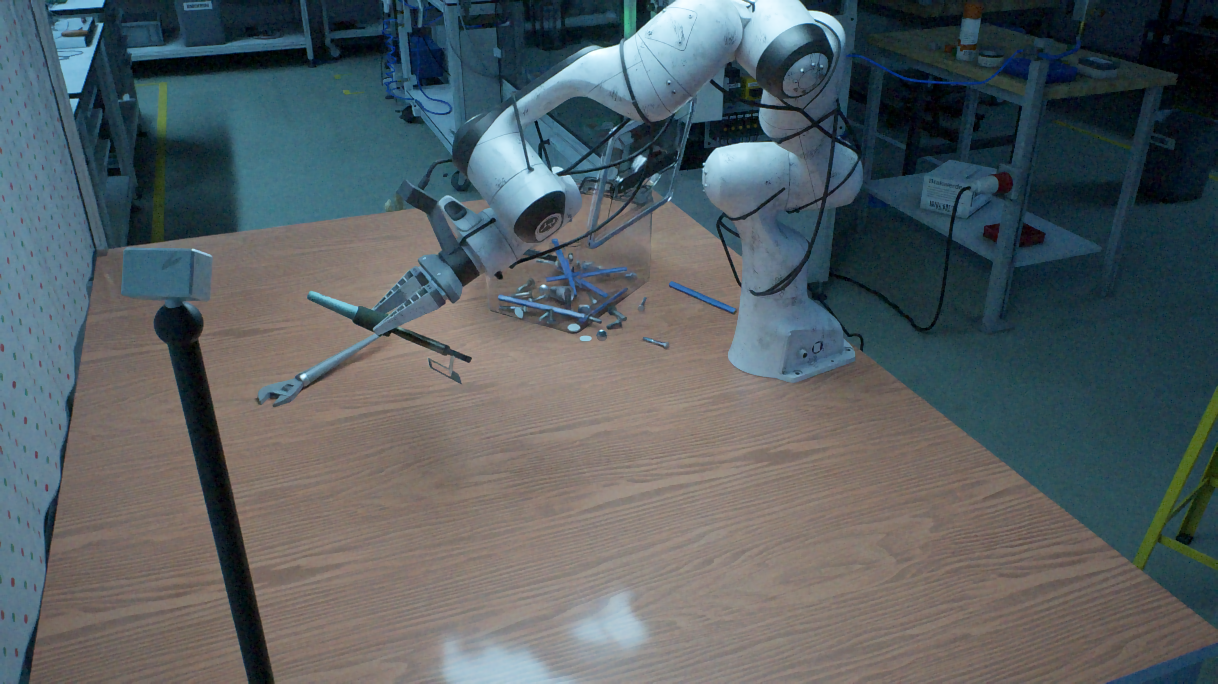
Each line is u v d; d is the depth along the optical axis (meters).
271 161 5.413
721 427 1.582
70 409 2.291
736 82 3.274
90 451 1.529
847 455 1.512
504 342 1.835
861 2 4.904
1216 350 3.501
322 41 7.892
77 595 1.249
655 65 1.262
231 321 1.915
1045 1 4.635
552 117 3.965
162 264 0.577
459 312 1.945
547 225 1.381
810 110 1.437
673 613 1.218
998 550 1.318
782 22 1.274
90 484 1.455
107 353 1.804
